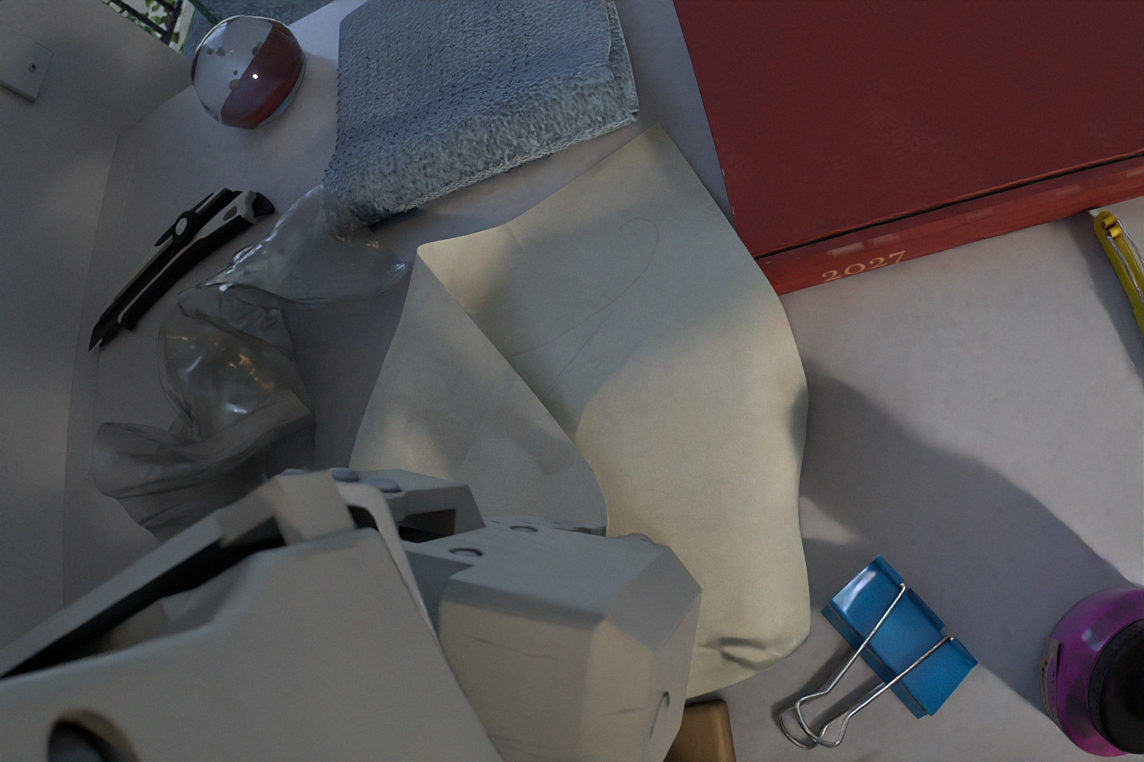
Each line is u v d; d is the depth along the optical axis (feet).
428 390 0.815
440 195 1.097
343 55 1.292
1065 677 0.530
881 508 0.763
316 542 0.201
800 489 0.807
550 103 0.985
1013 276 0.754
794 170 0.831
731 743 0.735
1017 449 0.711
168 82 1.899
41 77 1.446
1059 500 0.676
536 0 1.109
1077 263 0.721
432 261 0.992
